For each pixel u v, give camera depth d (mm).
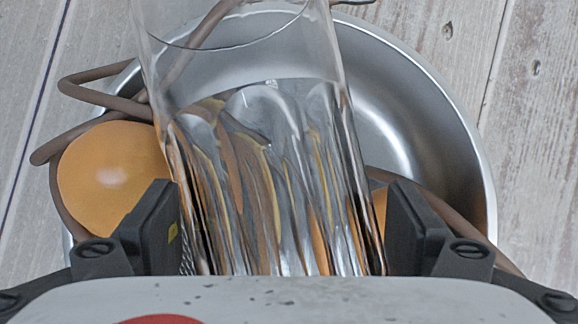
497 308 85
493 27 332
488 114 329
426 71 250
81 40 336
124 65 321
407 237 136
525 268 322
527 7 333
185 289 89
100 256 117
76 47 336
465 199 273
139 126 229
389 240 159
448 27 333
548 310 105
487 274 109
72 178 214
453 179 287
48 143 248
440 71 331
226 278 94
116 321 79
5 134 333
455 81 330
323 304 83
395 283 93
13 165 332
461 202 279
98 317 80
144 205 138
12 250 328
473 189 260
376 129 319
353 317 79
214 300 85
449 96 249
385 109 316
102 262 113
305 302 84
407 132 314
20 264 327
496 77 330
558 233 323
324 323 77
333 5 335
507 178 326
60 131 333
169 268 150
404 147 316
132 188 213
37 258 327
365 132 319
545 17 332
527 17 332
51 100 334
